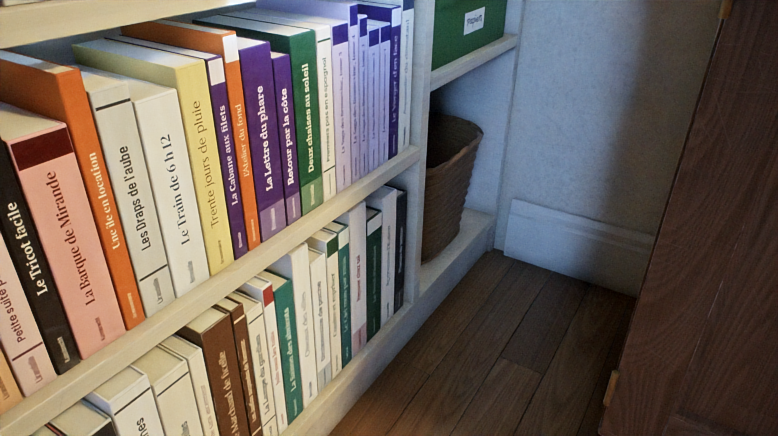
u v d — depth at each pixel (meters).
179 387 0.499
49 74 0.336
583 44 0.934
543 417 0.815
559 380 0.878
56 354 0.384
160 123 0.404
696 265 0.519
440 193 0.920
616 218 1.031
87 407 0.454
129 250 0.414
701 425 0.589
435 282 0.953
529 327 0.984
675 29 0.855
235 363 0.559
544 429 0.797
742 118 0.450
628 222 1.022
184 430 0.521
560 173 1.052
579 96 0.973
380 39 0.621
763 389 0.537
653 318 0.565
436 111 1.112
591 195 1.038
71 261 0.374
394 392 0.851
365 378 0.838
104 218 0.387
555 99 0.998
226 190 0.481
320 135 0.577
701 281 0.523
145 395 0.466
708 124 0.464
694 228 0.506
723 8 0.420
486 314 1.013
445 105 1.096
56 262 0.366
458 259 1.023
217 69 0.436
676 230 0.515
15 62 0.355
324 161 0.594
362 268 0.735
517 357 0.920
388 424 0.800
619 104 0.944
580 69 0.953
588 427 0.801
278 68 0.494
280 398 0.650
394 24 0.637
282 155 0.532
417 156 0.756
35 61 0.358
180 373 0.495
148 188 0.411
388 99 0.672
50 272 0.367
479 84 1.039
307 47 0.519
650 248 1.010
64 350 0.389
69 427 0.437
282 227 0.563
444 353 0.925
